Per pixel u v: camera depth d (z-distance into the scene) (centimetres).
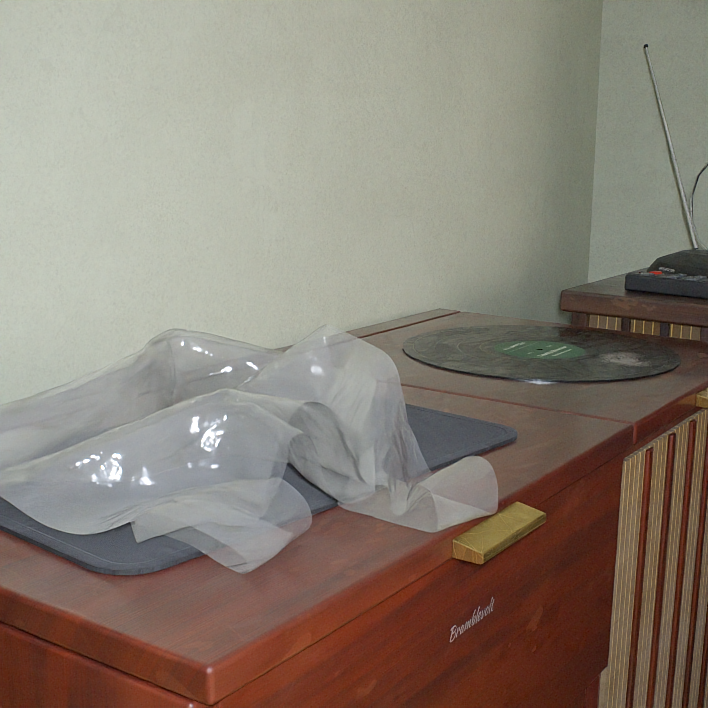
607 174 196.1
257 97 119.5
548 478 80.1
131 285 107.7
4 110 92.9
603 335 132.6
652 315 136.2
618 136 193.9
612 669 102.1
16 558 62.9
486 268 168.0
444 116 152.3
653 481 104.8
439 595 71.0
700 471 117.4
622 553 100.1
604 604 97.0
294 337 130.4
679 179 159.0
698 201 187.8
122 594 58.4
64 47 97.2
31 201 96.4
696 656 126.1
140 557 62.6
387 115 140.7
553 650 88.5
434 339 128.2
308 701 60.0
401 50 141.5
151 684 53.6
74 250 101.2
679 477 111.5
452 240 158.4
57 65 96.8
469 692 76.6
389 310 146.9
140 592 58.8
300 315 130.9
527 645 84.0
